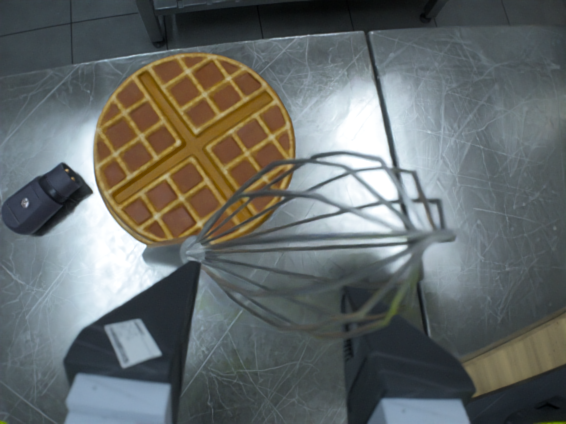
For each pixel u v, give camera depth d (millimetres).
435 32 424
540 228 406
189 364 357
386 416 95
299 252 379
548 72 433
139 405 88
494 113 418
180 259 203
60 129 373
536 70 431
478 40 429
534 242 403
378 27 1304
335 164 93
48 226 361
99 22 1219
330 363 368
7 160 365
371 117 404
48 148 370
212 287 368
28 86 376
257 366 362
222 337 363
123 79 385
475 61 424
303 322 371
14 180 363
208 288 367
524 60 431
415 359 109
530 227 405
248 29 1260
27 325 347
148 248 272
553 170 416
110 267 361
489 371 366
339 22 1292
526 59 432
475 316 387
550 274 400
